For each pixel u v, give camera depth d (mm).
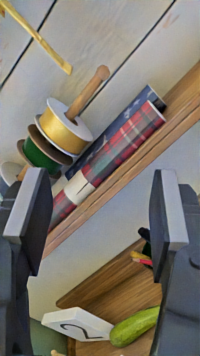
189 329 58
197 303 67
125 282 706
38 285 738
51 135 378
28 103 429
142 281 663
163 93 427
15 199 102
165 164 526
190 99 339
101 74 354
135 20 369
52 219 453
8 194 104
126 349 600
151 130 366
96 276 693
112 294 721
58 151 420
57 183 475
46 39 378
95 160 401
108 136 418
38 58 391
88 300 754
